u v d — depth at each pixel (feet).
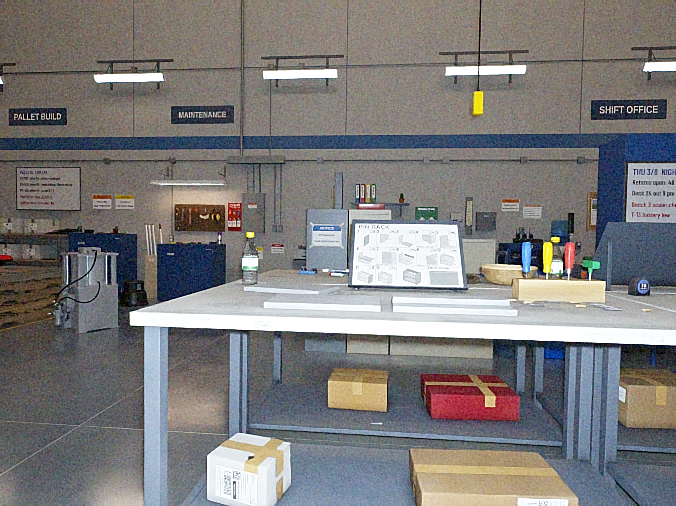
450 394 6.603
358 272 5.425
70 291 15.165
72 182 24.151
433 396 6.597
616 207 12.186
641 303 4.630
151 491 3.743
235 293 4.835
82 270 14.737
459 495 4.076
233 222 23.267
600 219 13.058
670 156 11.705
